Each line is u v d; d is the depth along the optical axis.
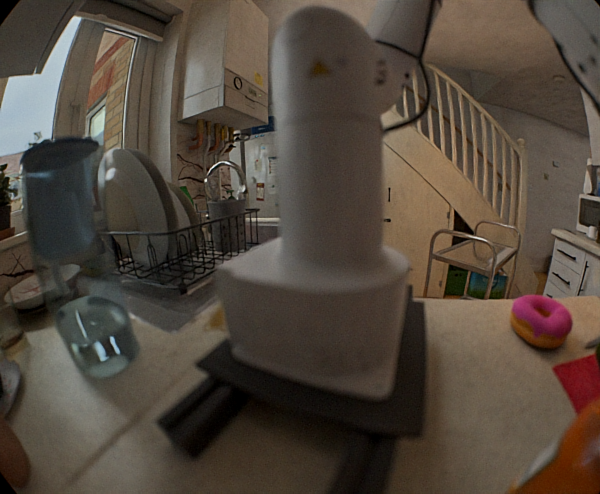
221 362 0.169
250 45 0.803
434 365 0.193
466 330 0.237
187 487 0.082
